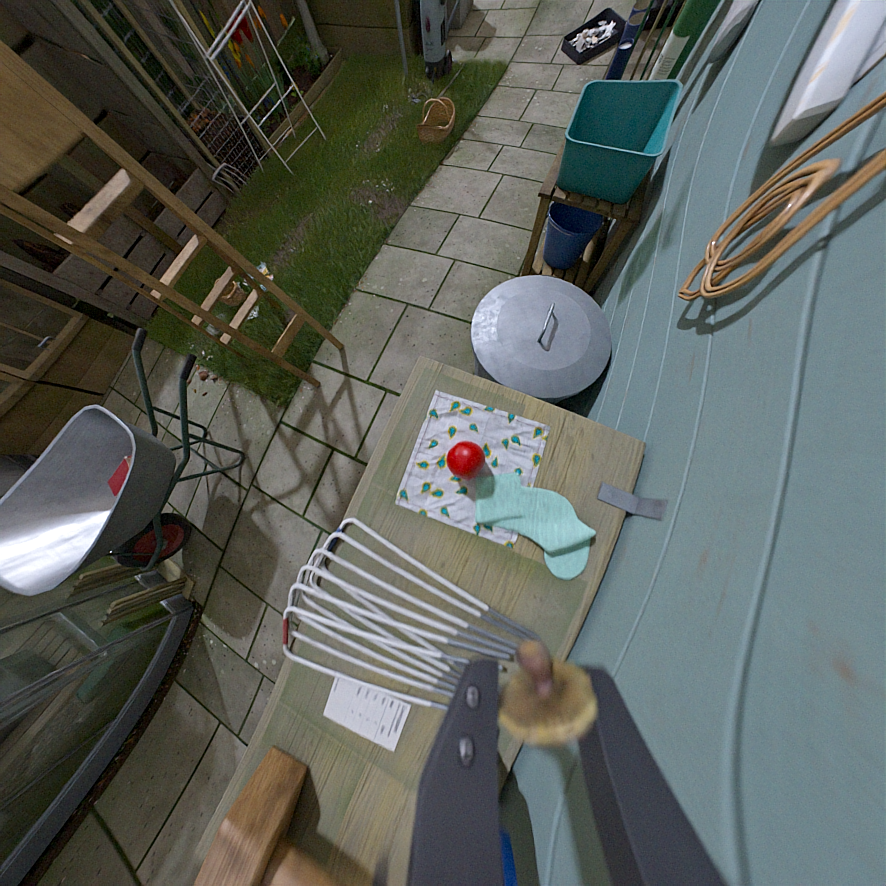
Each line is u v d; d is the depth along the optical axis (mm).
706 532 220
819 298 189
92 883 1003
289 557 1202
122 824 1026
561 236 1025
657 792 76
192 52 1759
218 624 1166
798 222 233
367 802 300
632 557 314
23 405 1348
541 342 655
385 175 1663
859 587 123
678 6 1671
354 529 389
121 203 611
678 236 484
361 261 1524
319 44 2087
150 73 1646
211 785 1006
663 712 177
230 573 1219
